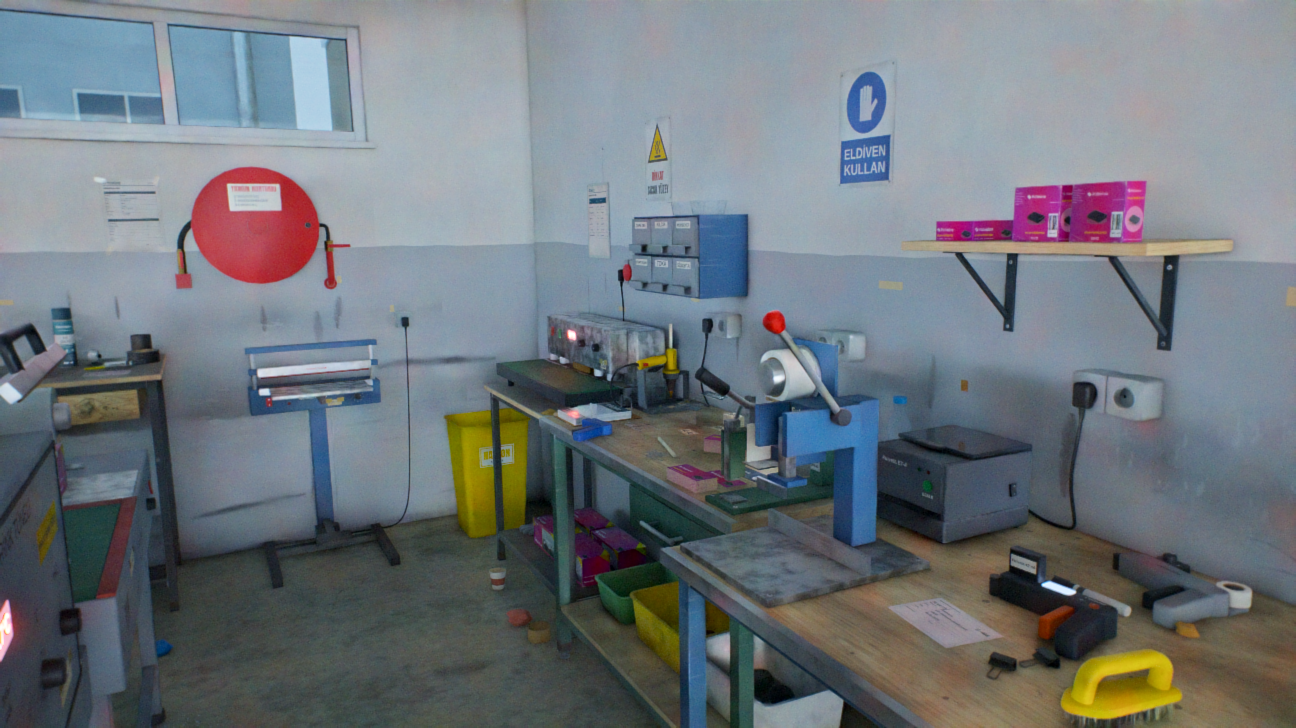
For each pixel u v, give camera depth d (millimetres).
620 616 2842
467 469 4133
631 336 3209
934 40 2032
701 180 3008
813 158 2458
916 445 1845
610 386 3003
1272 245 1443
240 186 3741
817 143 2437
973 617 1419
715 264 2740
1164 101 1577
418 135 4229
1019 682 1223
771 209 2657
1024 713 1148
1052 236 1574
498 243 4477
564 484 2941
